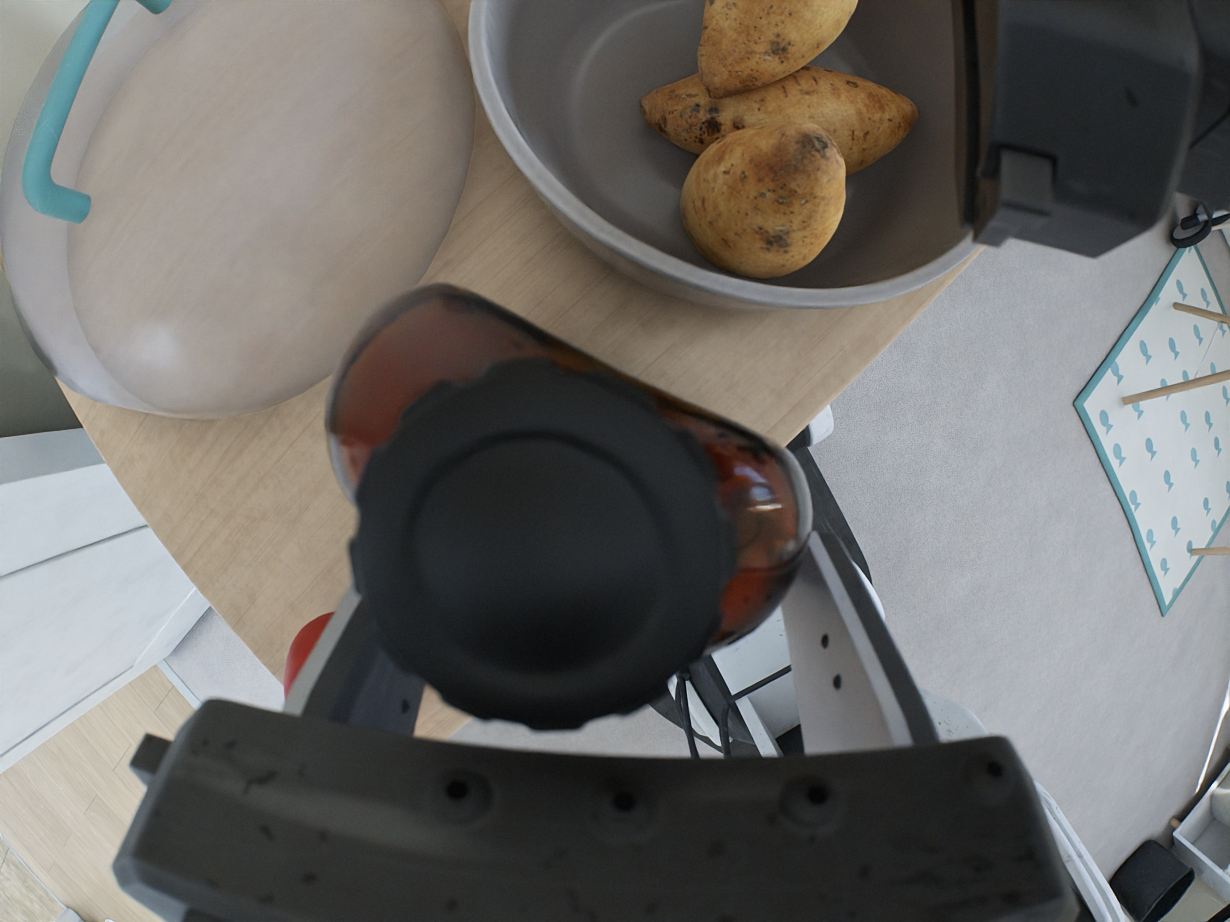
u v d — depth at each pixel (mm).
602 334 253
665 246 241
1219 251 1075
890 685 76
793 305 168
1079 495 1157
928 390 1119
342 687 72
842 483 1140
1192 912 1065
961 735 301
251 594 265
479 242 246
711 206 160
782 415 258
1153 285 1091
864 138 195
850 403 1119
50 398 454
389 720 85
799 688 107
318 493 259
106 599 573
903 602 1176
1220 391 1125
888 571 1166
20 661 437
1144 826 1341
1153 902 1107
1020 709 1228
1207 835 1249
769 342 254
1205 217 920
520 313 251
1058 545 1171
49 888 1314
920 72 203
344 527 261
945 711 319
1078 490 1155
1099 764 1275
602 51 230
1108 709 1246
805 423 260
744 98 192
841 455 1132
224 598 265
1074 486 1154
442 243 246
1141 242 1075
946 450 1135
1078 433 1137
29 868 1299
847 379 257
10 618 367
